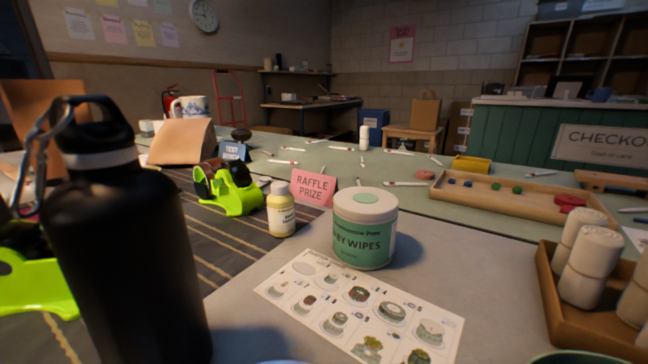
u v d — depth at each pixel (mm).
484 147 2165
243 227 557
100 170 185
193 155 954
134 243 191
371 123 4366
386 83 4475
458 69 3850
